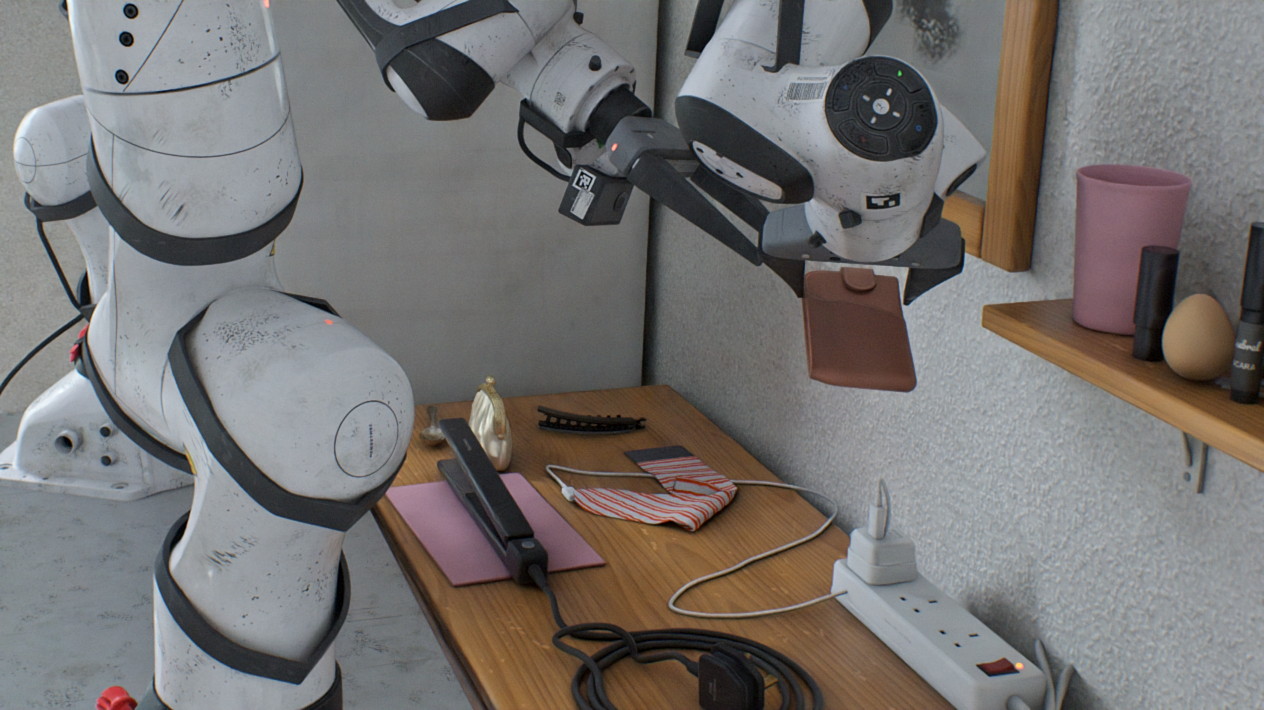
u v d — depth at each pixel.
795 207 1.290
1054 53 1.368
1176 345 1.072
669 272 2.149
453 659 1.484
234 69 0.910
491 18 1.420
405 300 2.076
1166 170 1.197
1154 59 1.255
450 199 2.063
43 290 2.994
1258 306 1.030
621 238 2.147
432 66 1.407
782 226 1.293
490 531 1.615
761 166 1.120
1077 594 1.376
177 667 1.018
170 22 0.889
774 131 1.107
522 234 2.103
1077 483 1.367
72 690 1.325
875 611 1.466
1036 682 1.340
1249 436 0.993
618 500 1.734
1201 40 1.208
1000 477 1.469
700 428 1.950
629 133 1.428
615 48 2.083
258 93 0.925
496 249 2.097
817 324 1.363
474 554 1.596
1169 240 1.159
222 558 0.979
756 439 1.929
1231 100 1.183
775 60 1.107
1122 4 1.287
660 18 2.137
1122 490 1.315
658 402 2.031
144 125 0.908
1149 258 1.106
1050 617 1.412
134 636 1.410
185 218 0.926
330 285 2.041
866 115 1.067
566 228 2.120
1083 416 1.355
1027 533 1.436
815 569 1.597
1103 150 1.315
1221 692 1.225
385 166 2.027
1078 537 1.370
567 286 2.139
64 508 1.657
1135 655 1.312
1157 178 1.202
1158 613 1.284
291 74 1.966
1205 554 1.231
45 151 1.584
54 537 1.592
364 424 0.923
